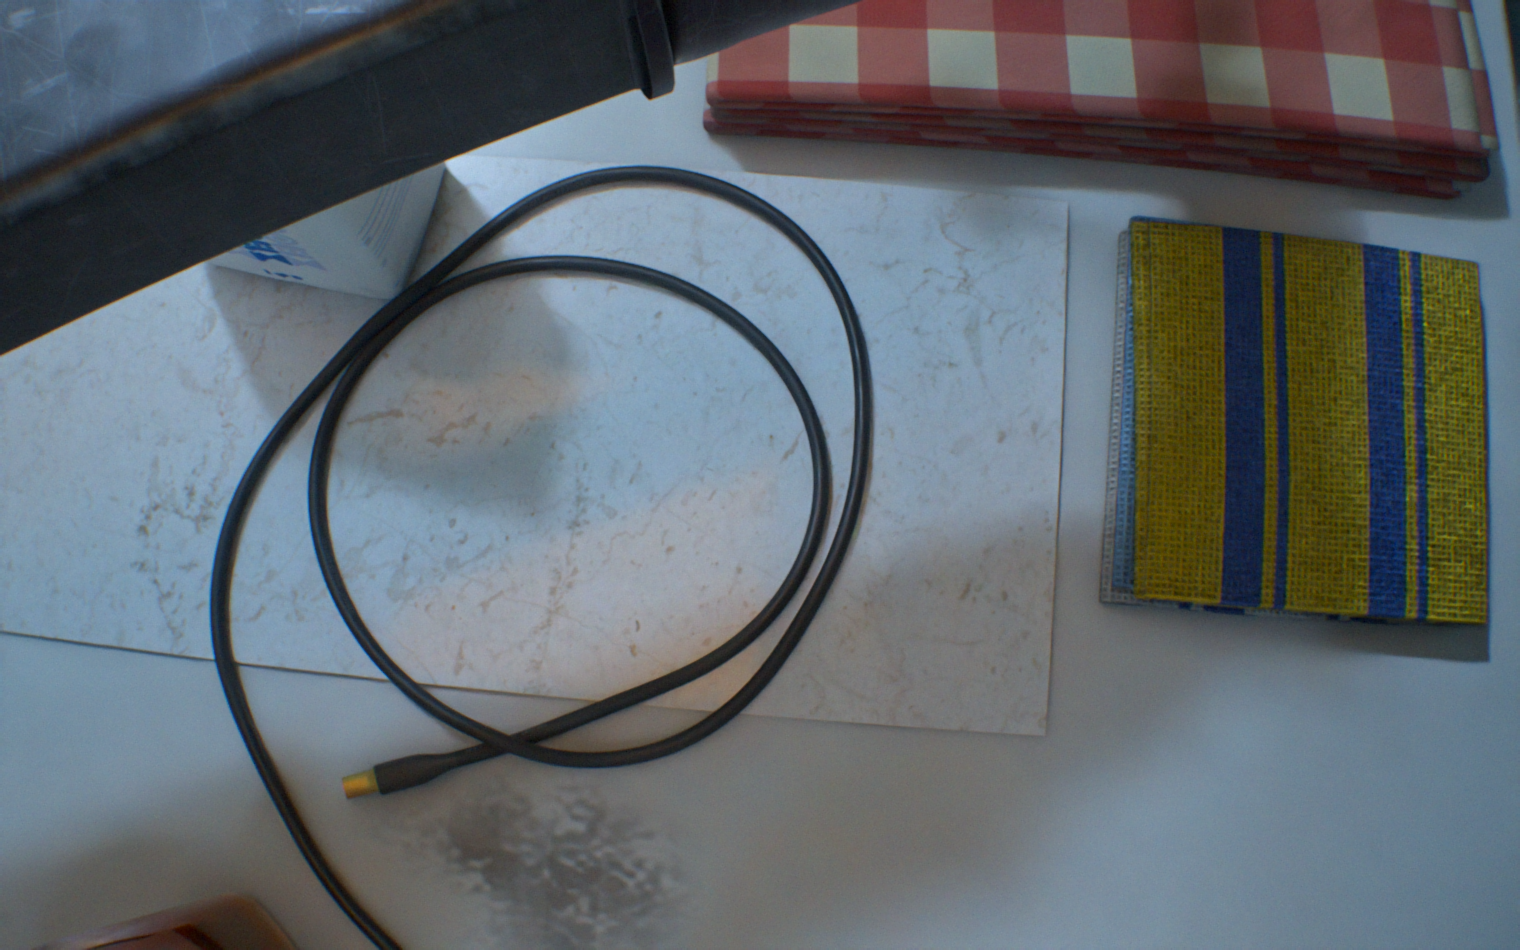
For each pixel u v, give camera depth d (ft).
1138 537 1.624
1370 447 1.643
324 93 0.814
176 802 1.615
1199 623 1.678
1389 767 1.649
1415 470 1.638
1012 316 1.735
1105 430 1.720
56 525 1.665
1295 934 1.610
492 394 1.706
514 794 1.628
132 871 1.597
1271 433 1.642
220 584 1.638
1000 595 1.672
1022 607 1.670
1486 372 1.746
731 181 1.761
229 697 1.616
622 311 1.727
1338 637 1.678
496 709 1.645
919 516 1.687
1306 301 1.675
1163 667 1.668
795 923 1.606
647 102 1.789
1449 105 1.677
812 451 1.682
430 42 0.812
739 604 1.665
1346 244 1.686
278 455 1.687
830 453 1.699
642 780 1.634
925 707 1.646
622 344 1.720
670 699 1.643
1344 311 1.673
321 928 1.592
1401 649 1.676
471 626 1.654
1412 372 1.662
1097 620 1.677
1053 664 1.667
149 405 1.696
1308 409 1.649
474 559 1.668
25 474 1.676
